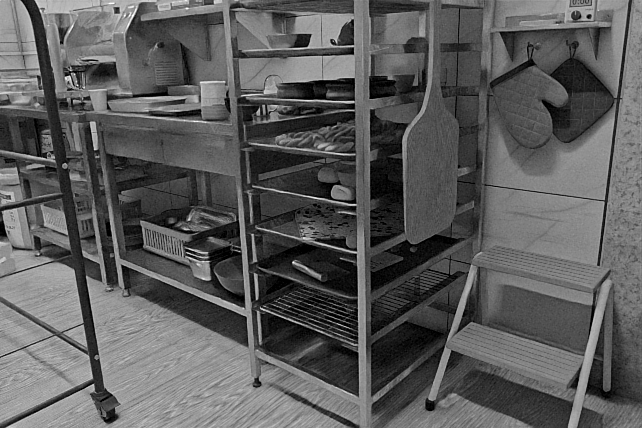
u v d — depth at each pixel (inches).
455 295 80.73
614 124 61.41
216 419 65.65
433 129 57.95
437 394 69.09
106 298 100.25
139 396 70.63
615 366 67.32
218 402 68.88
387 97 54.14
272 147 59.80
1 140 158.21
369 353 57.57
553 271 61.79
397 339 82.66
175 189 123.00
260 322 74.82
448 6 62.81
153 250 98.97
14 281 109.49
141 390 71.90
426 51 58.19
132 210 125.90
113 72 109.87
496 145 71.18
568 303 69.80
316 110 76.33
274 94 64.57
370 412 59.73
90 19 113.55
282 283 84.67
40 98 110.27
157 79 102.59
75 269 61.31
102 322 91.05
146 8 98.61
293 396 69.61
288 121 71.09
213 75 105.09
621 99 60.53
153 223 97.40
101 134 91.67
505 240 73.46
